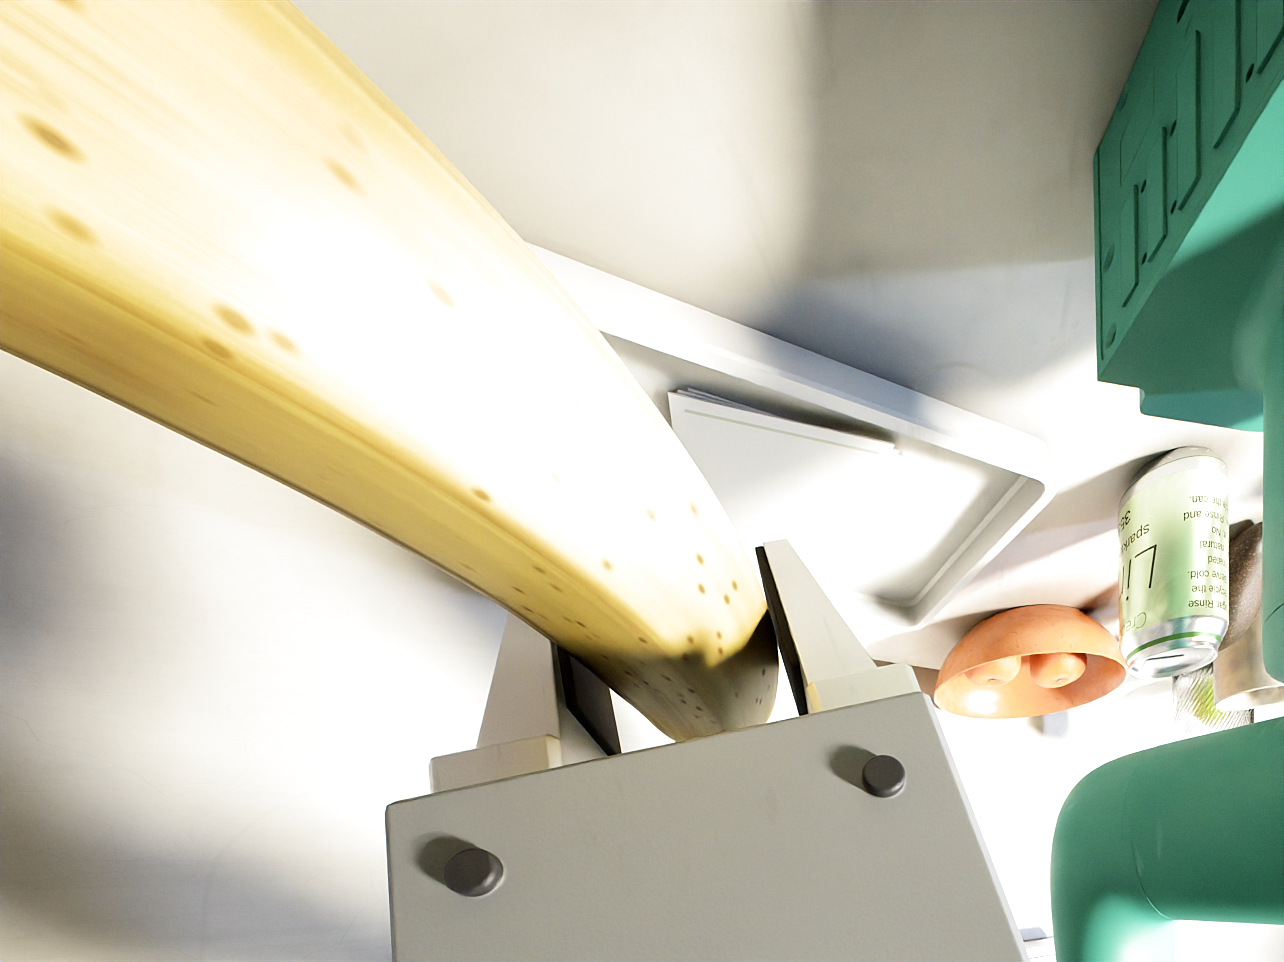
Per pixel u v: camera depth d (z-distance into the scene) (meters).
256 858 0.400
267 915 0.404
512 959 0.062
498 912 0.063
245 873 0.398
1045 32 0.156
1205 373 0.190
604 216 0.194
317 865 0.416
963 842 0.070
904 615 0.481
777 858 0.068
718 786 0.070
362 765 0.426
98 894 0.364
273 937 0.406
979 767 0.730
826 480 0.319
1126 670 0.524
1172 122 0.150
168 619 0.374
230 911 0.395
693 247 0.205
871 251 0.209
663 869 0.066
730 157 0.180
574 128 0.171
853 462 0.306
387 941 0.439
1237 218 0.144
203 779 0.385
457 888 0.062
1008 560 0.426
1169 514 0.317
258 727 0.397
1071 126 0.177
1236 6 0.127
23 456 0.341
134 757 0.369
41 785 0.351
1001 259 0.214
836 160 0.182
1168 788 0.197
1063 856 0.239
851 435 0.287
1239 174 0.135
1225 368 0.188
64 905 0.358
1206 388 0.196
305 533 0.404
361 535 0.419
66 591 0.352
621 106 0.167
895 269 0.216
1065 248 0.212
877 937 0.066
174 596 0.374
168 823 0.378
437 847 0.065
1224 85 0.132
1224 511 0.319
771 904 0.066
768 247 0.206
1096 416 0.292
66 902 0.358
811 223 0.199
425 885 0.063
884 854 0.069
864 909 0.067
